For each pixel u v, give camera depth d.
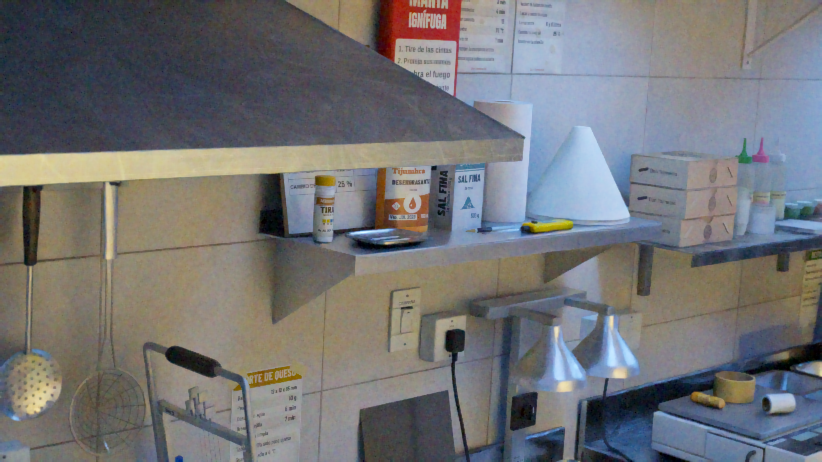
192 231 2.111
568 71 2.702
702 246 2.762
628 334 2.919
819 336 3.618
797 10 3.283
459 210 2.335
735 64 3.126
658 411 2.840
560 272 2.713
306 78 1.580
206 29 1.563
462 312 2.588
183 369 2.140
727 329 3.281
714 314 3.228
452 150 1.627
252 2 1.669
